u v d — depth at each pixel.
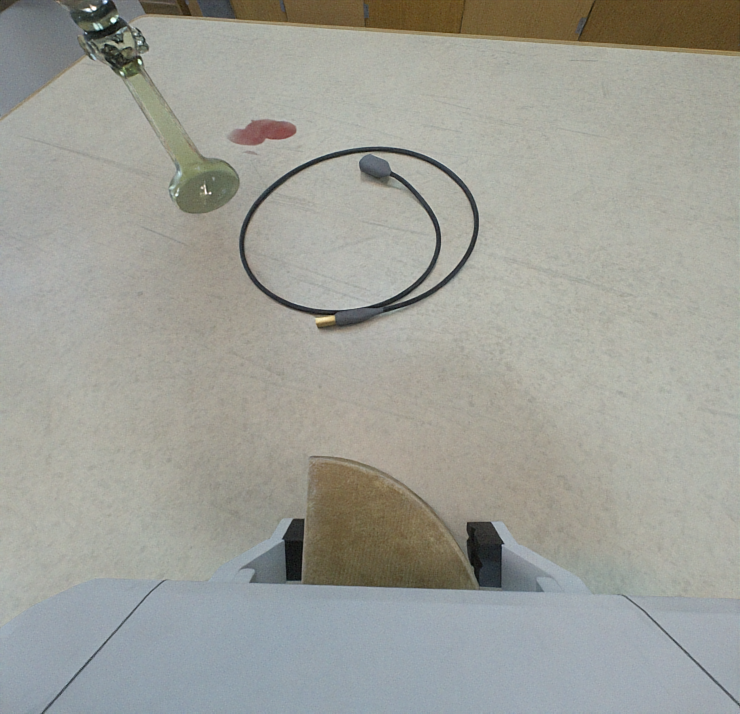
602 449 0.140
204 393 0.172
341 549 0.108
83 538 0.148
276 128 0.267
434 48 0.295
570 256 0.184
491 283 0.182
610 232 0.188
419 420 0.154
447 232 0.201
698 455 0.135
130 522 0.148
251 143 0.262
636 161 0.210
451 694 0.055
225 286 0.202
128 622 0.072
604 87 0.245
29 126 0.314
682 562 0.121
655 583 0.119
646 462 0.136
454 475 0.142
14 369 0.192
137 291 0.208
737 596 0.116
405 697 0.055
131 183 0.258
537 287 0.178
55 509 0.154
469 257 0.191
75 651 0.065
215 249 0.217
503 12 1.354
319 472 0.119
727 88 0.230
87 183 0.264
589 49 0.268
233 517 0.145
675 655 0.061
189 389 0.174
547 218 0.198
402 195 0.219
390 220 0.211
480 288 0.181
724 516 0.126
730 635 0.064
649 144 0.215
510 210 0.203
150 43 0.365
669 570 0.121
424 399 0.158
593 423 0.145
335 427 0.157
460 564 0.105
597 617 0.069
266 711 0.053
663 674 0.057
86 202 0.253
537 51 0.275
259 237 0.217
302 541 0.115
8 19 0.649
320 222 0.217
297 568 0.116
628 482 0.134
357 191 0.226
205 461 0.157
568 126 0.231
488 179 0.217
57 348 0.195
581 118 0.233
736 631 0.065
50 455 0.166
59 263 0.227
